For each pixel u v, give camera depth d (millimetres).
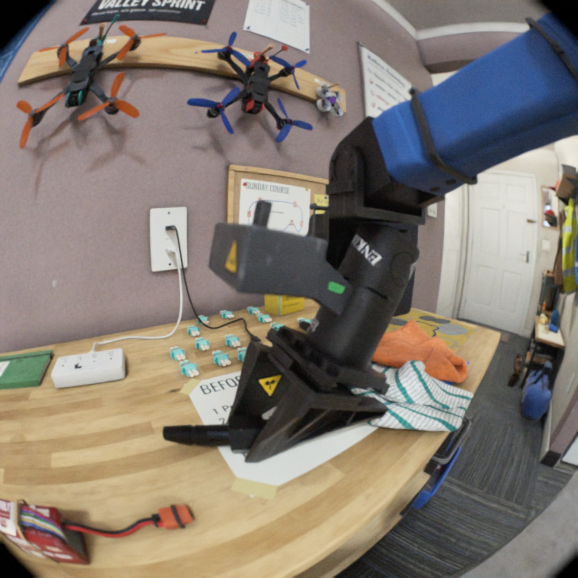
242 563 84
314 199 627
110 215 359
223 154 465
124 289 406
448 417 198
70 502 80
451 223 2394
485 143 90
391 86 739
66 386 211
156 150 379
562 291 1365
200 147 431
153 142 369
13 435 100
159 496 123
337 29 526
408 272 186
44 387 196
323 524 118
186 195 443
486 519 514
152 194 400
